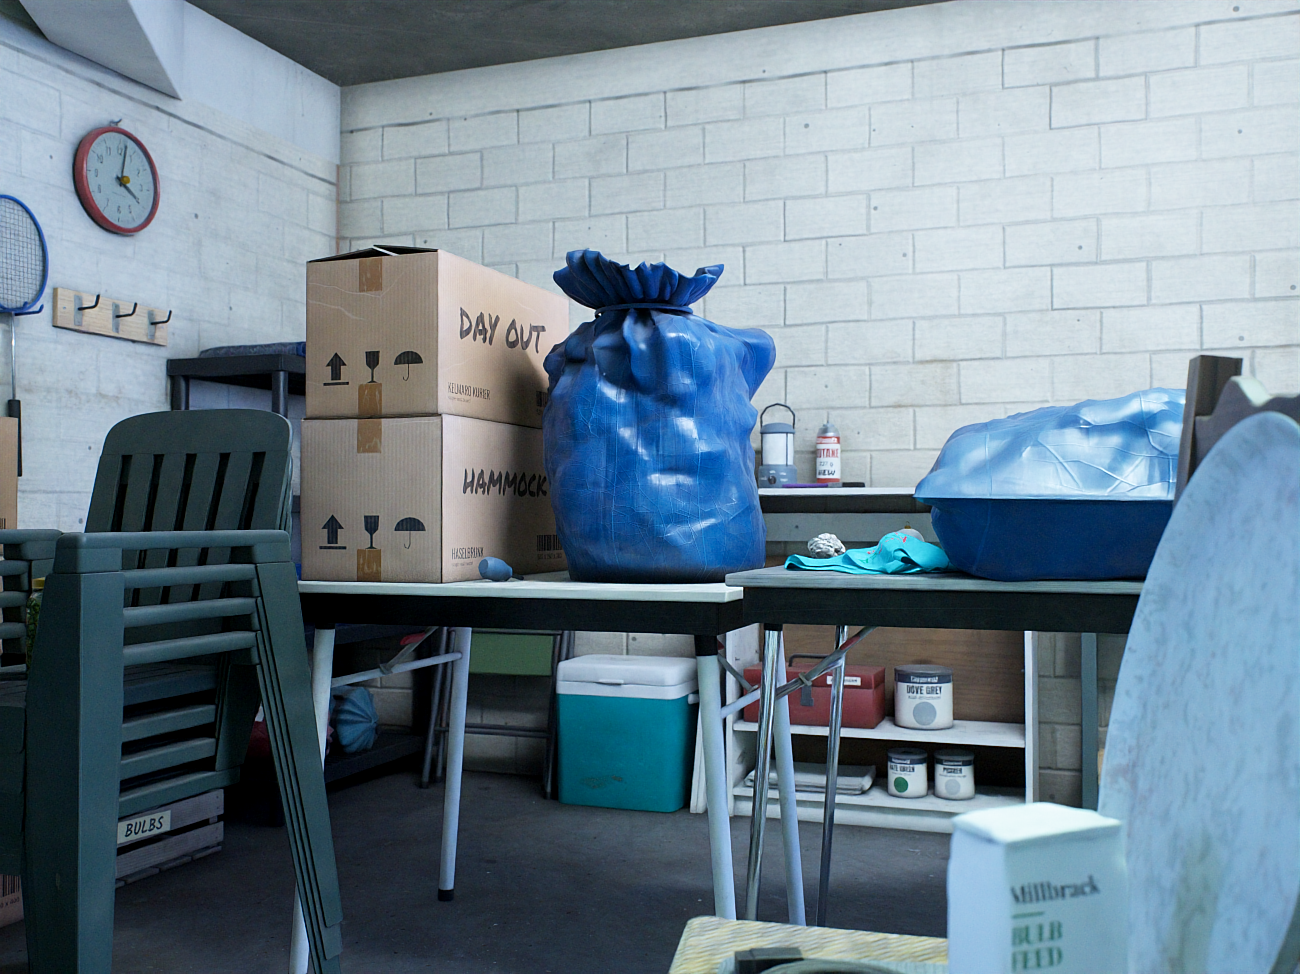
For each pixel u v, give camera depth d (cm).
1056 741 334.5
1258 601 80.8
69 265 307.7
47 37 299.2
